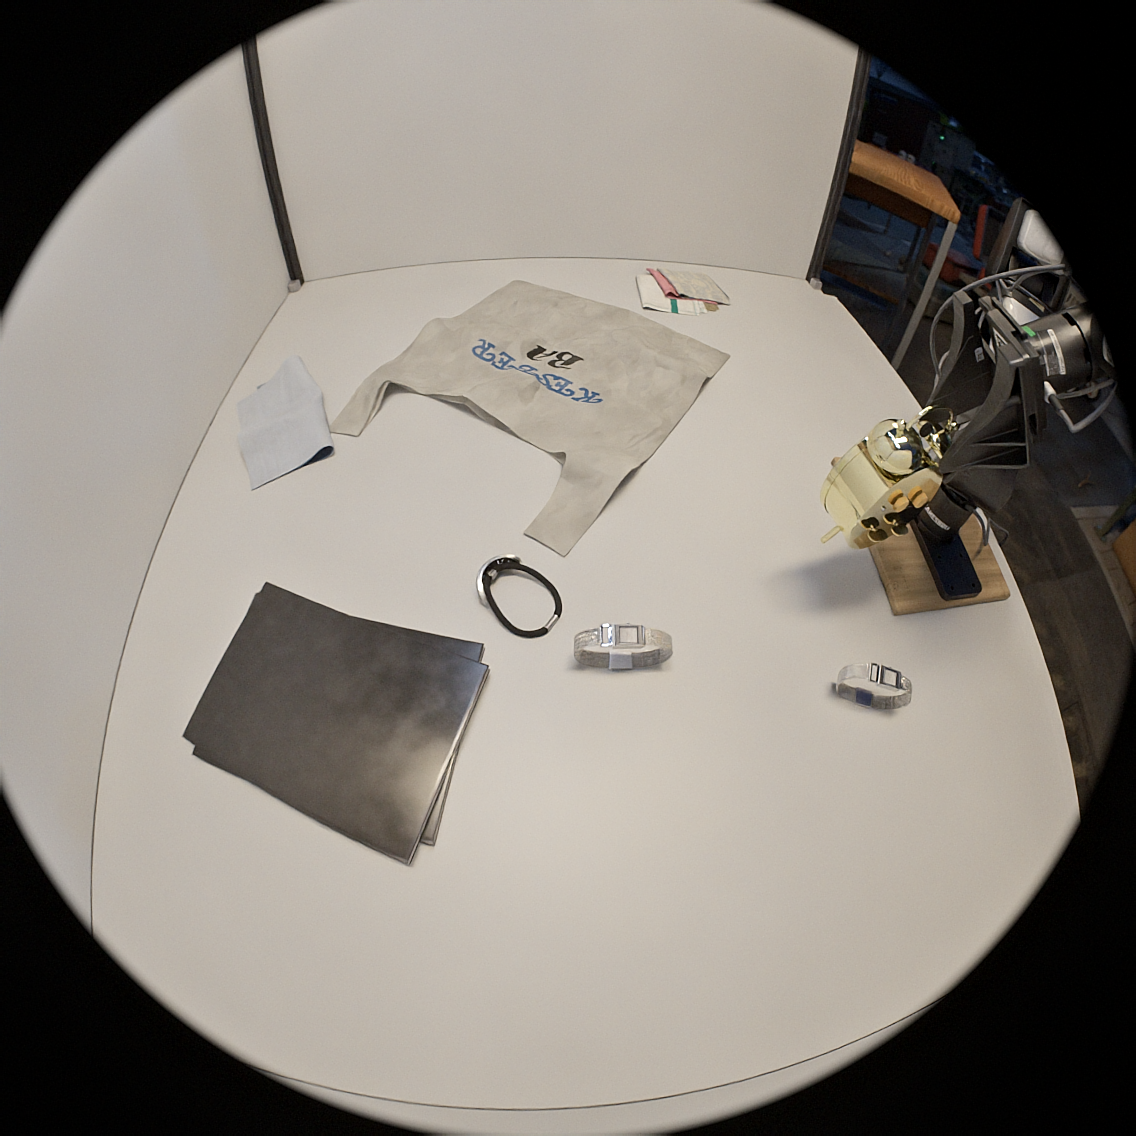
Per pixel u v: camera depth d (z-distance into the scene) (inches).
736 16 16.88
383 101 22.12
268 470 21.49
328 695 15.23
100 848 11.57
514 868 13.12
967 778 13.63
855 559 19.16
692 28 18.19
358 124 23.21
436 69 20.72
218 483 21.27
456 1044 9.70
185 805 13.24
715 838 13.51
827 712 15.64
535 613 17.84
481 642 17.21
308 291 31.74
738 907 12.19
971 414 15.24
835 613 17.79
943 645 16.83
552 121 24.55
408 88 21.61
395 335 27.49
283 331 28.63
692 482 21.24
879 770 14.30
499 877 12.95
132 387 16.66
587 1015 10.41
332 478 21.28
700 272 32.90
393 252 31.94
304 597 17.20
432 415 23.42
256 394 24.64
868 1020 9.05
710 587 18.44
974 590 17.28
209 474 21.62
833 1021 9.33
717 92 22.09
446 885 12.74
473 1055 9.50
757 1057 8.99
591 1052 9.63
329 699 15.16
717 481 21.31
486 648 17.09
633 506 20.47
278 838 13.10
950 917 10.68
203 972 9.86
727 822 13.78
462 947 11.64
